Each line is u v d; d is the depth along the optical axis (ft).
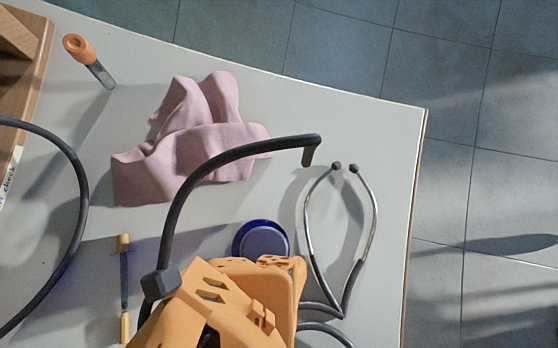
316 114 1.300
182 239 1.160
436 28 4.509
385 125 1.345
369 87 4.271
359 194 1.293
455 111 4.430
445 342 4.049
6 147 1.073
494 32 4.641
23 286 1.074
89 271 1.104
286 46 4.138
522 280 4.299
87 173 1.135
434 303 4.083
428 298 4.078
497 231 4.327
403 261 1.291
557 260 4.399
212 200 1.192
